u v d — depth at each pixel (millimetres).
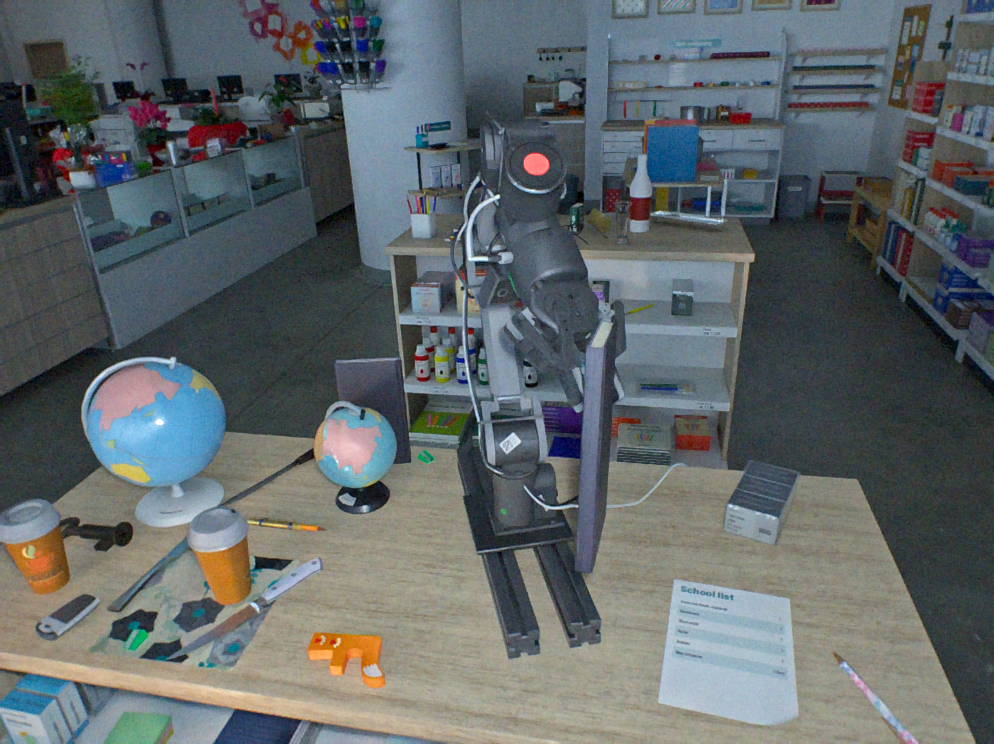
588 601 879
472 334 2964
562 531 998
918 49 5531
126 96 12148
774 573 971
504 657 855
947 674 1945
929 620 2127
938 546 2431
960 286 3907
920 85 4522
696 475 1196
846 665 812
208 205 5479
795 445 3068
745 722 761
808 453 3005
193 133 5761
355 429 1074
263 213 5942
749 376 3704
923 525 2538
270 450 1323
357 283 5431
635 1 6569
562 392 2724
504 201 676
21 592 989
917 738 734
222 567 917
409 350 2919
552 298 682
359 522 1111
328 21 4438
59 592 987
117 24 13910
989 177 3852
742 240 2551
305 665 855
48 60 15669
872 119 6589
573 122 7580
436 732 780
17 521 934
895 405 3359
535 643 852
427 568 1007
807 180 6577
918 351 3912
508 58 13605
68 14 14972
